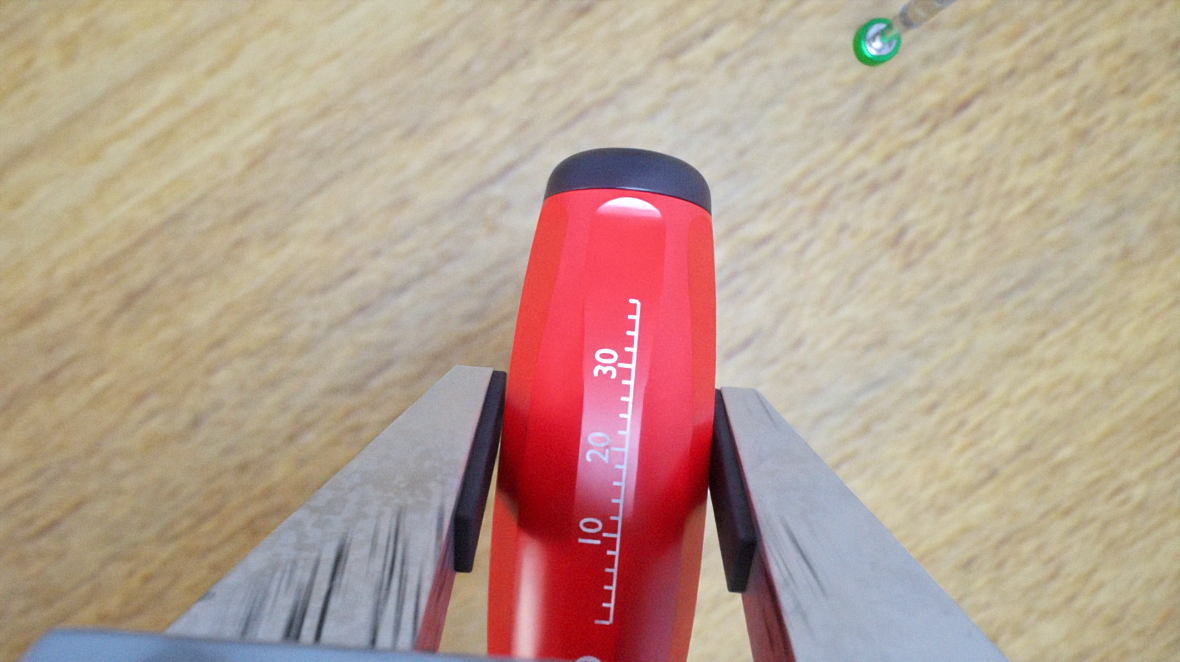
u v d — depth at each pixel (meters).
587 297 0.096
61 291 0.353
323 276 0.359
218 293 0.357
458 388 0.107
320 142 0.355
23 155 0.349
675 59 0.361
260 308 0.358
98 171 0.351
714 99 0.363
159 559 0.362
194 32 0.350
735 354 0.370
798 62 0.364
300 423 0.362
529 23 0.357
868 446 0.376
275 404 0.361
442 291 0.362
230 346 0.358
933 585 0.079
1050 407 0.379
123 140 0.351
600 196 0.099
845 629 0.073
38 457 0.357
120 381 0.357
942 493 0.379
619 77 0.360
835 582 0.078
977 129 0.370
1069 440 0.381
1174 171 0.376
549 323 0.098
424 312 0.362
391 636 0.067
